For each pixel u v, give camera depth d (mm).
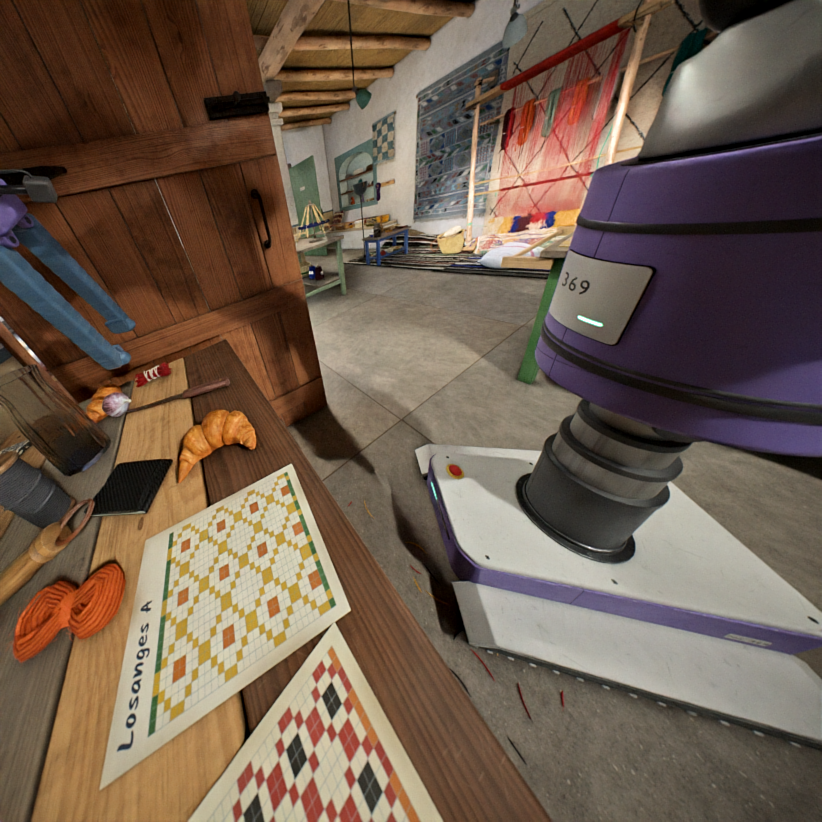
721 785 408
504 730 489
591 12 2186
